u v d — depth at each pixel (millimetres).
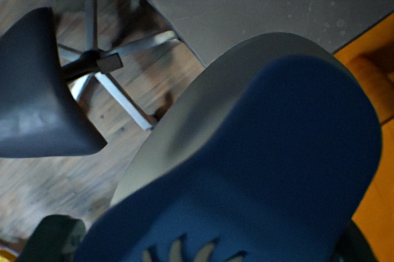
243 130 81
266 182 80
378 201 430
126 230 81
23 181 1606
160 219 81
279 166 81
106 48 1264
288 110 83
